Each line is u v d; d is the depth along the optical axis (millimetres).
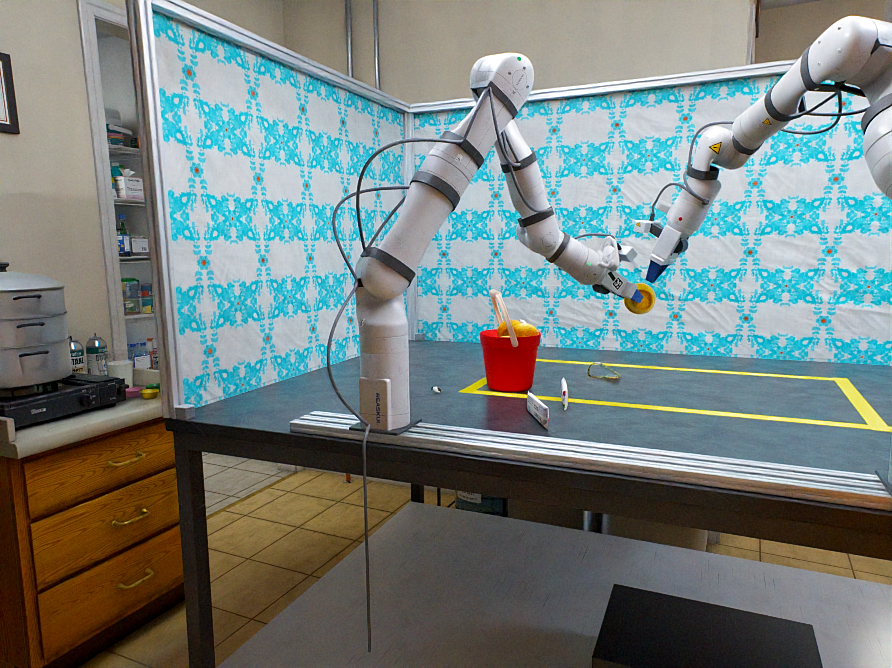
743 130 1218
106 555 1860
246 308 1574
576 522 2459
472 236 2278
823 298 1875
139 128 1268
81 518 1779
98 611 1846
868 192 1797
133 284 3816
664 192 2003
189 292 1403
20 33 2088
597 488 1000
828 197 1835
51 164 2193
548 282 2192
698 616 1448
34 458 1674
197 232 1416
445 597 1810
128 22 1238
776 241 1901
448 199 1126
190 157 1388
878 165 916
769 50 3417
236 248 1531
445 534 2198
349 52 2995
